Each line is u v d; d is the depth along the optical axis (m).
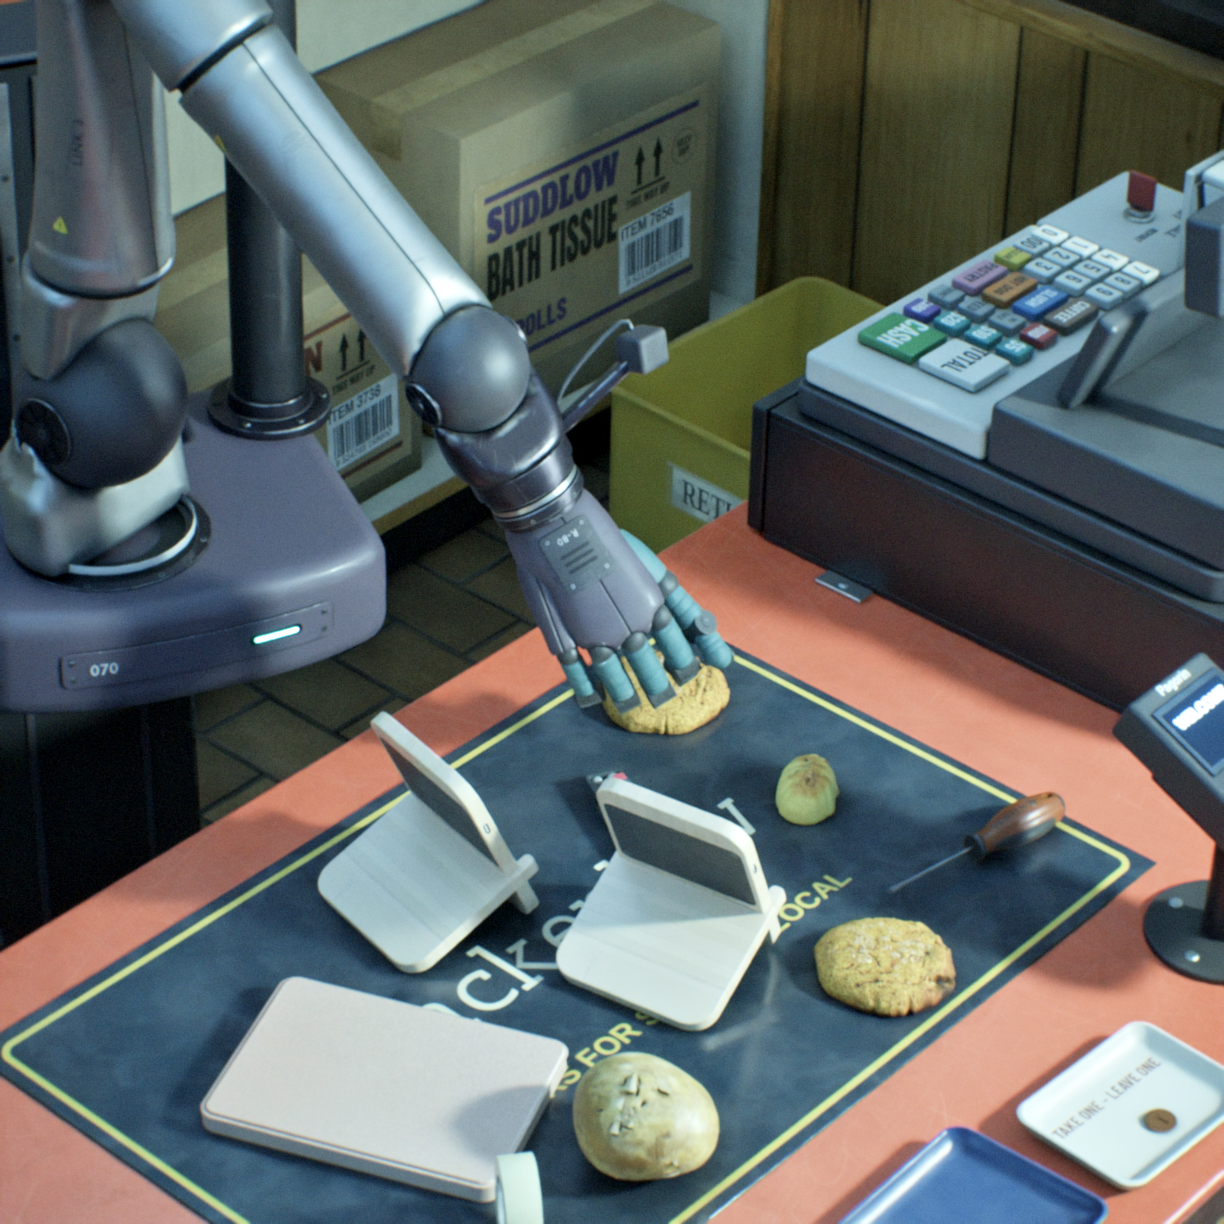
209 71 2.101
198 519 2.407
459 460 2.151
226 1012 2.066
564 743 2.295
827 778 2.233
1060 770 2.285
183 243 3.912
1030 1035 2.067
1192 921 2.150
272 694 3.933
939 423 2.358
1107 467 2.273
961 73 4.102
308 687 3.946
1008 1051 2.055
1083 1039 2.065
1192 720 2.076
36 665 2.322
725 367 4.238
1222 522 2.225
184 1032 2.051
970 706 2.342
